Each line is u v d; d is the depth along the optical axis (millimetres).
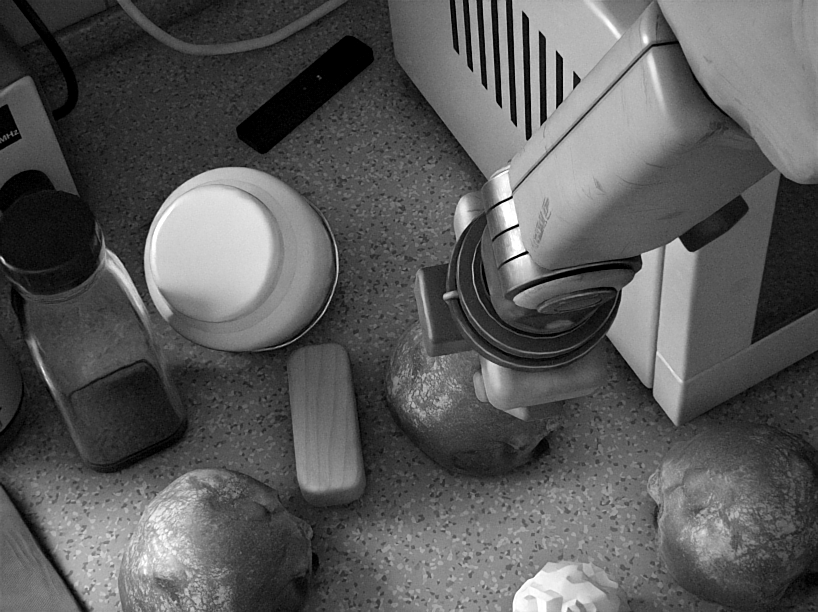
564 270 532
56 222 789
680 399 865
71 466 922
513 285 543
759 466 819
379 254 989
